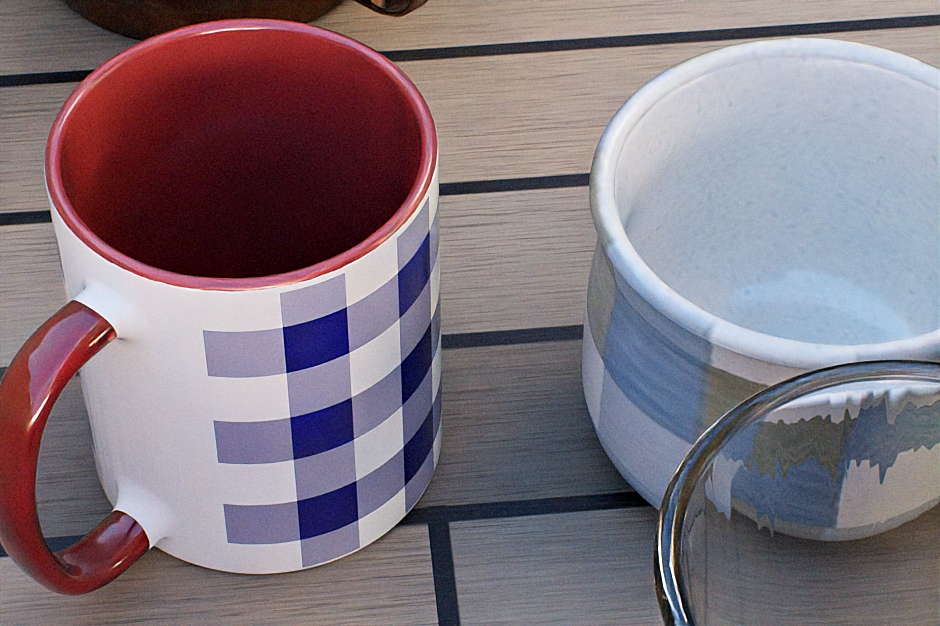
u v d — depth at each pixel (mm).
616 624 547
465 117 659
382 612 549
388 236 497
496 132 655
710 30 684
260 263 592
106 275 496
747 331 498
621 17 687
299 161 567
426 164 510
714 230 595
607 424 552
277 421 517
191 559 555
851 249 598
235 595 553
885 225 588
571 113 660
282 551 549
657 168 558
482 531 565
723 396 514
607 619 548
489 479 575
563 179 643
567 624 547
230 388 508
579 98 665
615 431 549
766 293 603
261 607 550
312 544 550
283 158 568
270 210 580
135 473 543
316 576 556
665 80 550
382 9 637
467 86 668
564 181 643
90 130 532
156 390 515
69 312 496
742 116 566
